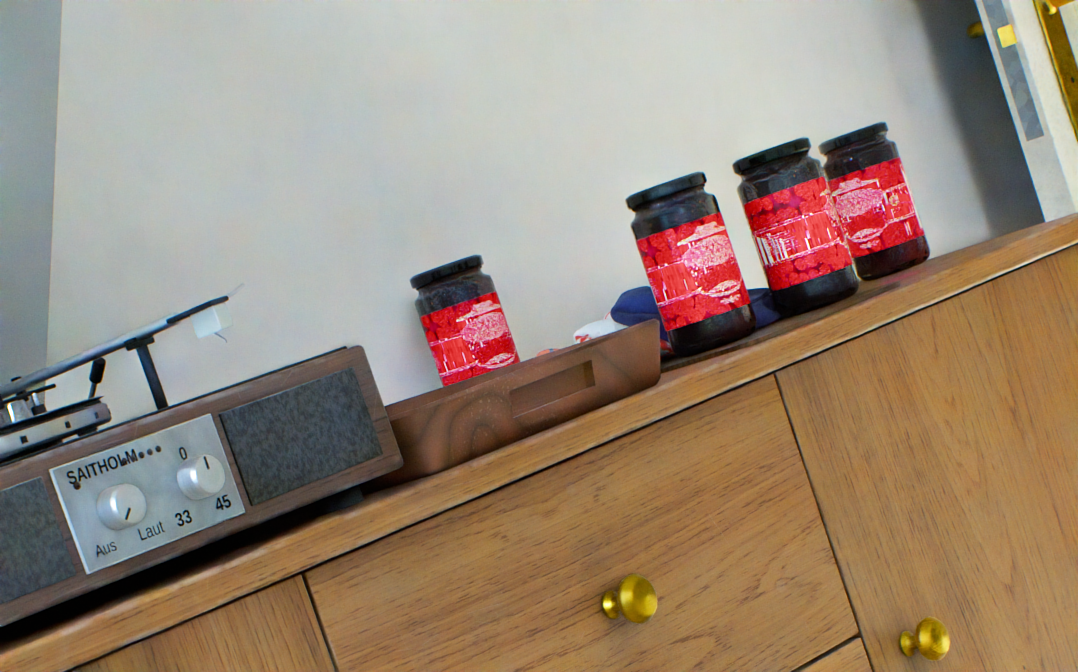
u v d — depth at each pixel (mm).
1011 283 2366
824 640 2096
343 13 2476
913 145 3093
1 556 1586
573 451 1909
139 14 2302
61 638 1570
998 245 2382
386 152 2485
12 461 1614
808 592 2091
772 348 2090
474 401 1866
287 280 2371
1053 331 2401
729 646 2014
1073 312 2430
